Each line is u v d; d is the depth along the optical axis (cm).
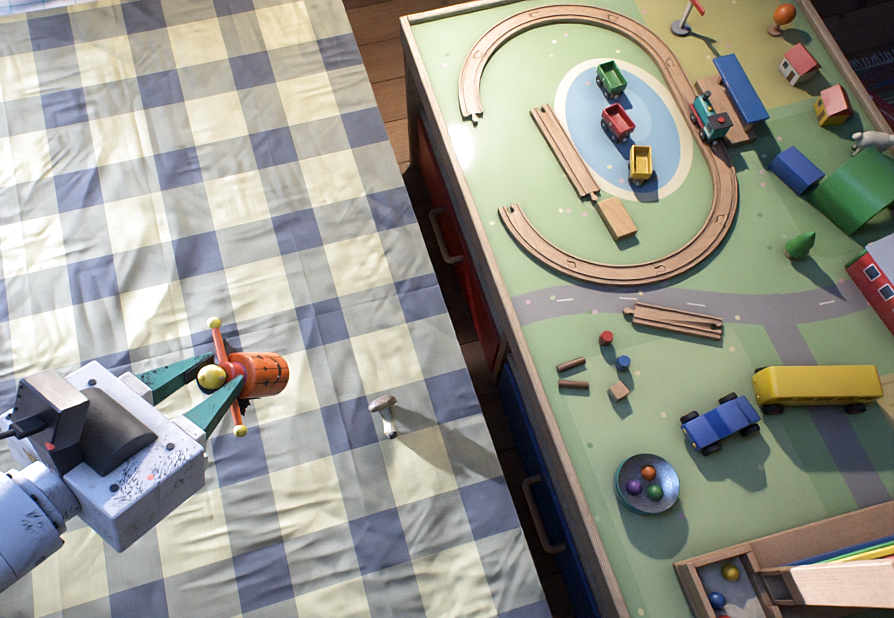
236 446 97.4
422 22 152.1
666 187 137.9
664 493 116.3
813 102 145.4
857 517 114.2
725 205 135.2
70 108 117.3
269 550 92.5
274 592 90.7
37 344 102.5
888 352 126.0
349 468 96.4
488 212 135.6
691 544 113.8
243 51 122.1
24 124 116.1
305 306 105.0
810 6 152.6
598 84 146.1
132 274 106.7
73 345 102.5
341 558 92.2
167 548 92.6
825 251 133.1
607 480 117.3
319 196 112.0
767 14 153.6
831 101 140.0
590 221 135.1
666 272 130.0
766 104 145.2
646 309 127.2
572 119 143.6
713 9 154.1
